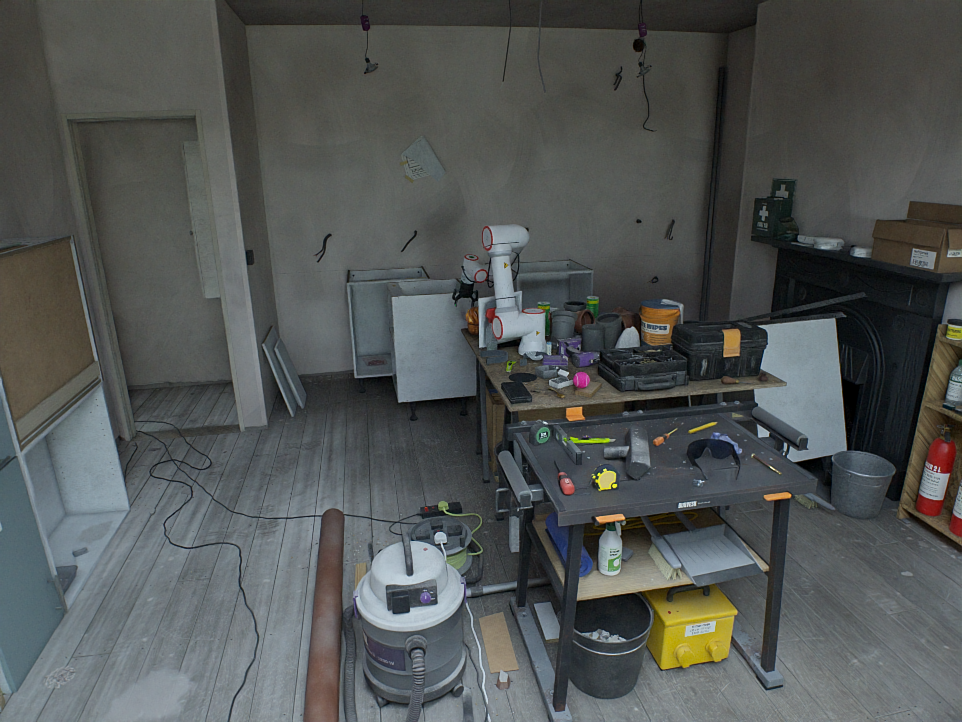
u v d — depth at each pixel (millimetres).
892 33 2953
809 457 3187
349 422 4233
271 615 2425
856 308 3321
